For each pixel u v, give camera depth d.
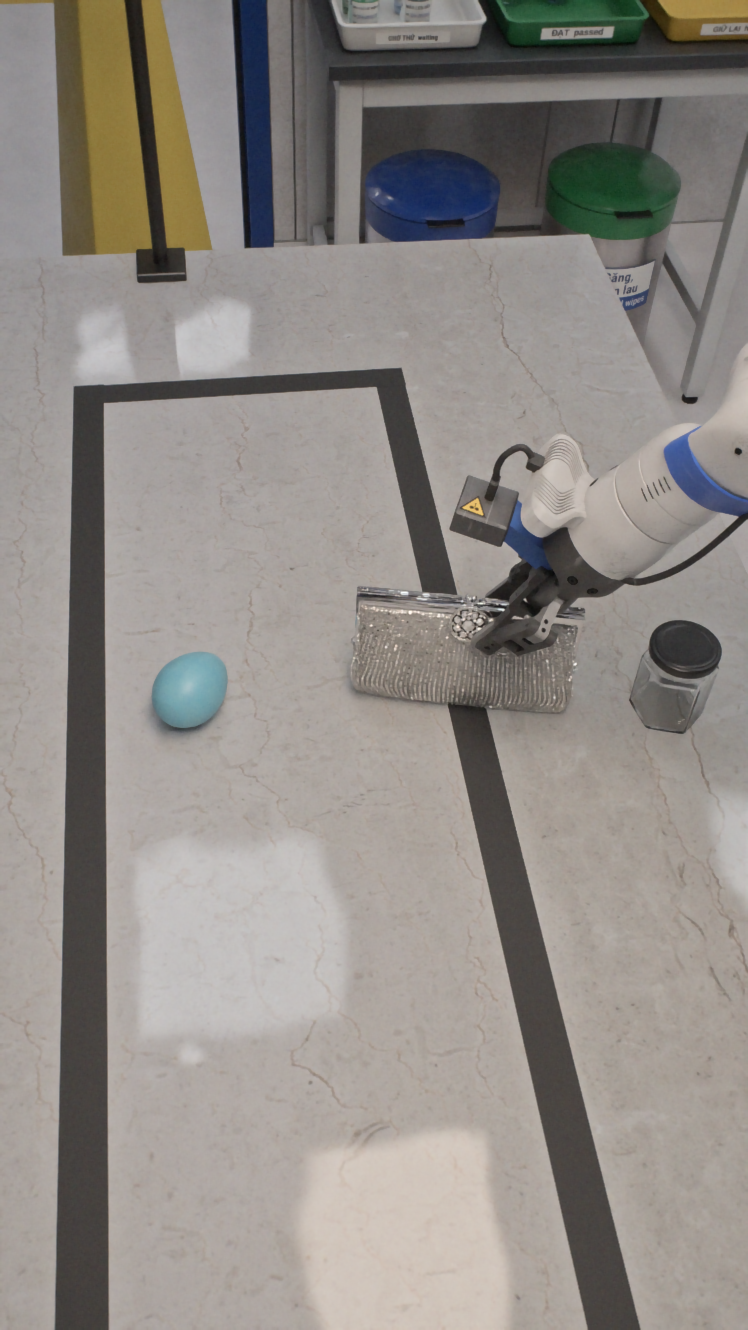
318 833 1.008
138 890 0.968
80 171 1.774
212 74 3.570
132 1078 0.870
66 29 1.661
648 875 0.993
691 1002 0.922
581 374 1.431
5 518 1.239
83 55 1.634
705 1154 0.849
